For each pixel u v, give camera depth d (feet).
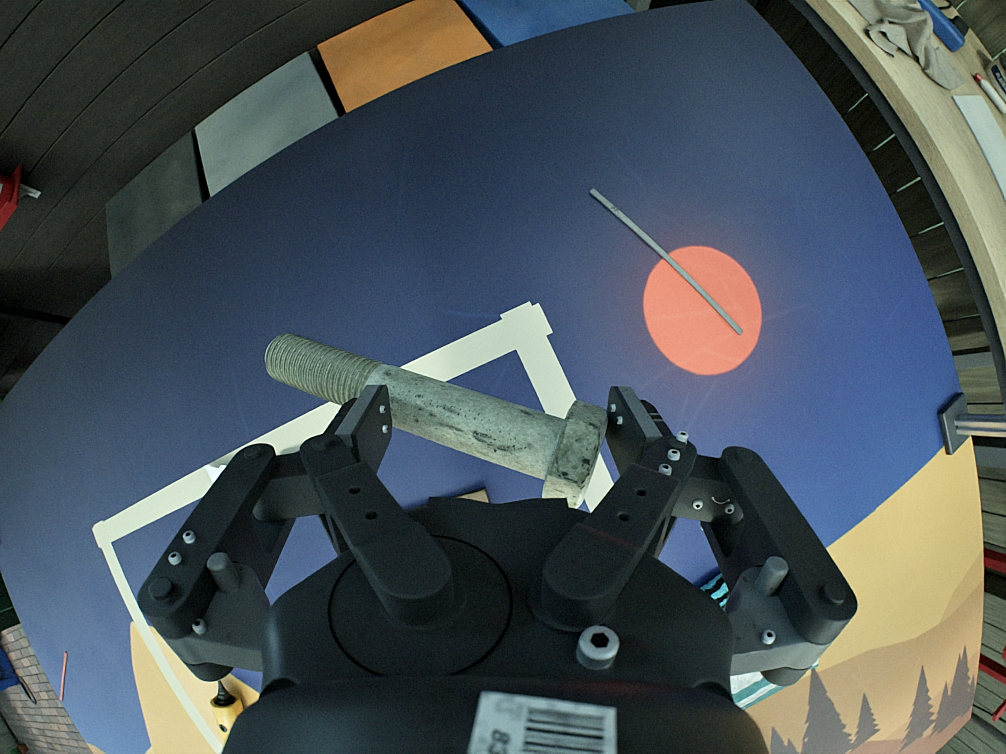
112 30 1.403
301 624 0.191
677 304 1.206
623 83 1.244
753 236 1.197
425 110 1.283
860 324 1.158
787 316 1.180
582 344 1.220
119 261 2.478
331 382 0.524
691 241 1.210
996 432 0.857
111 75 1.689
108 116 1.957
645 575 0.227
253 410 1.279
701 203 1.212
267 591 1.254
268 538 0.323
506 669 0.175
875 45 1.129
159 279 1.332
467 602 0.213
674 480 0.280
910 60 1.112
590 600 0.184
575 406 0.471
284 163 1.311
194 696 1.263
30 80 1.223
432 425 0.487
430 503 0.295
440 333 1.248
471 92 1.276
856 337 1.158
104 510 1.319
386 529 0.238
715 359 1.192
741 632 0.201
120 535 1.308
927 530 1.098
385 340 1.258
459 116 1.274
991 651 2.366
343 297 1.272
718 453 1.181
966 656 1.022
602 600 0.187
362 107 1.301
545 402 1.220
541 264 1.237
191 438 1.294
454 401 0.486
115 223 2.502
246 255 1.304
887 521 1.119
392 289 1.263
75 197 2.332
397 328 1.257
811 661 0.187
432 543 0.219
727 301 1.196
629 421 0.407
